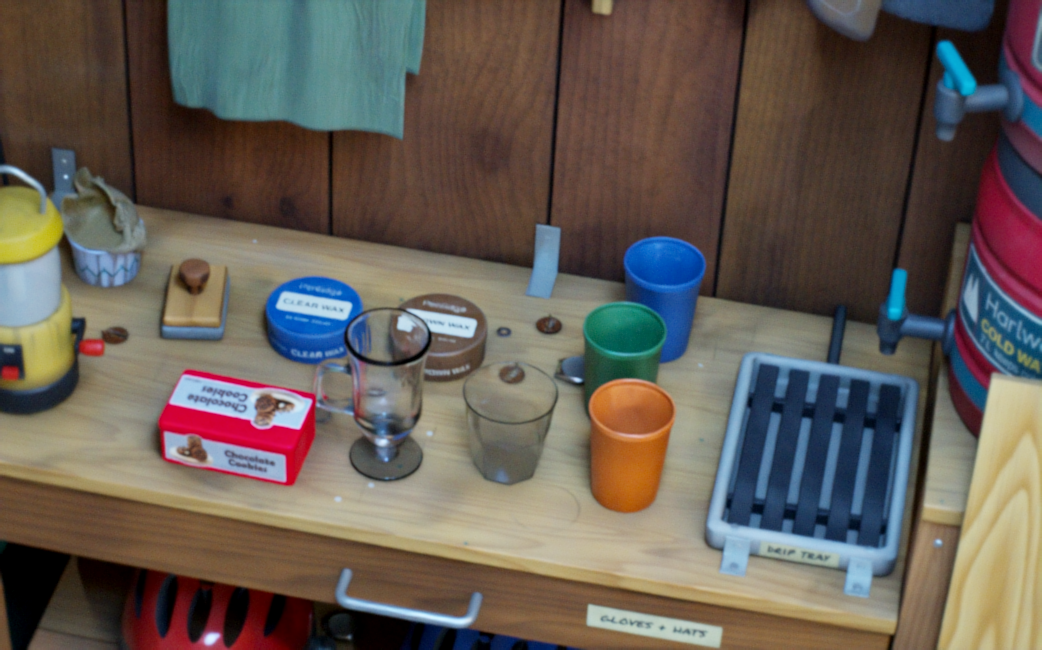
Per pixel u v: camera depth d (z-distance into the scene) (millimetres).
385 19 2272
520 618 2280
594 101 2393
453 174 2483
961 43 2268
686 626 2243
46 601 3011
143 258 2520
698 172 2420
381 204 2525
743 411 2342
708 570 2218
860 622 2188
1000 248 2030
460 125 2444
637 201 2456
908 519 2277
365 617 2665
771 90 2343
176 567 2334
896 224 2409
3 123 2559
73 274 2497
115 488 2276
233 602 2673
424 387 2389
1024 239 2001
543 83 2393
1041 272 1994
